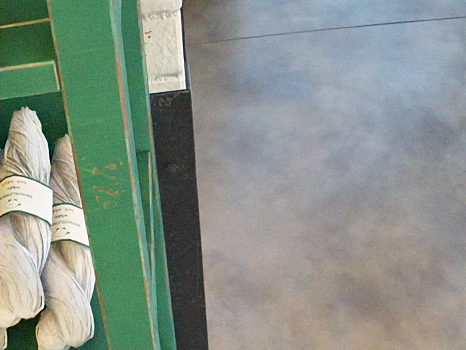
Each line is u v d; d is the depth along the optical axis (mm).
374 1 3466
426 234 2532
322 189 2687
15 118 877
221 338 2291
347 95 3023
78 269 787
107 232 592
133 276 622
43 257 768
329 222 2584
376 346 2250
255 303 2373
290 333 2294
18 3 551
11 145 860
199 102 3023
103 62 507
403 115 2935
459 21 3350
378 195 2659
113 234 594
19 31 526
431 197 2643
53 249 797
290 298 2381
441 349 2231
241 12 3432
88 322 742
